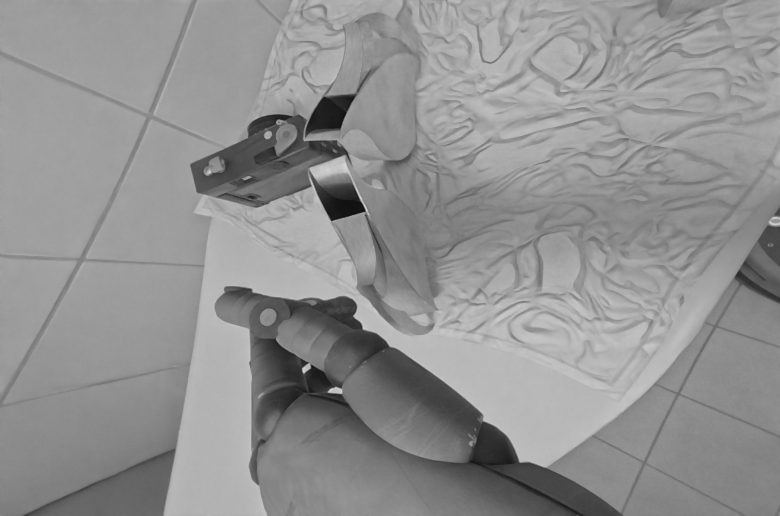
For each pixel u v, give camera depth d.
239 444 0.365
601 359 0.268
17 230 0.420
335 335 0.133
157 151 0.489
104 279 0.507
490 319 0.296
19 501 0.567
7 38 0.364
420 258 0.296
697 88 0.270
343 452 0.108
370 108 0.263
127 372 0.598
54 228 0.443
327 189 0.250
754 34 0.264
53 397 0.530
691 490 0.972
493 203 0.307
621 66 0.288
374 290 0.231
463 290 0.307
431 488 0.098
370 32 0.270
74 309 0.497
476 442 0.108
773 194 0.251
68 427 0.567
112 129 0.445
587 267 0.277
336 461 0.107
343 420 0.114
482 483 0.098
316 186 0.242
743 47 0.265
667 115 0.273
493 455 0.106
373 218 0.240
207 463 0.375
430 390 0.115
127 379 0.604
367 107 0.260
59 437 0.564
